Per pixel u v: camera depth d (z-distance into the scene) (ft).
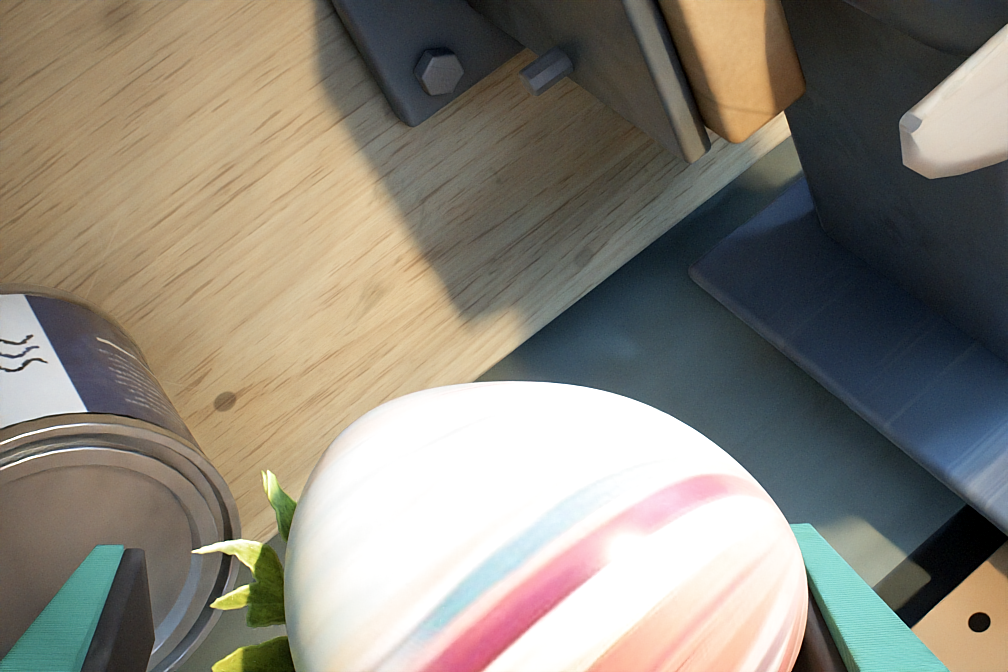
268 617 0.418
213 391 1.481
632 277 1.800
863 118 1.317
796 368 1.635
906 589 1.416
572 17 1.160
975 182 1.217
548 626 0.362
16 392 1.154
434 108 1.432
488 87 1.508
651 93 1.121
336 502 0.384
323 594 0.374
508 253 1.629
